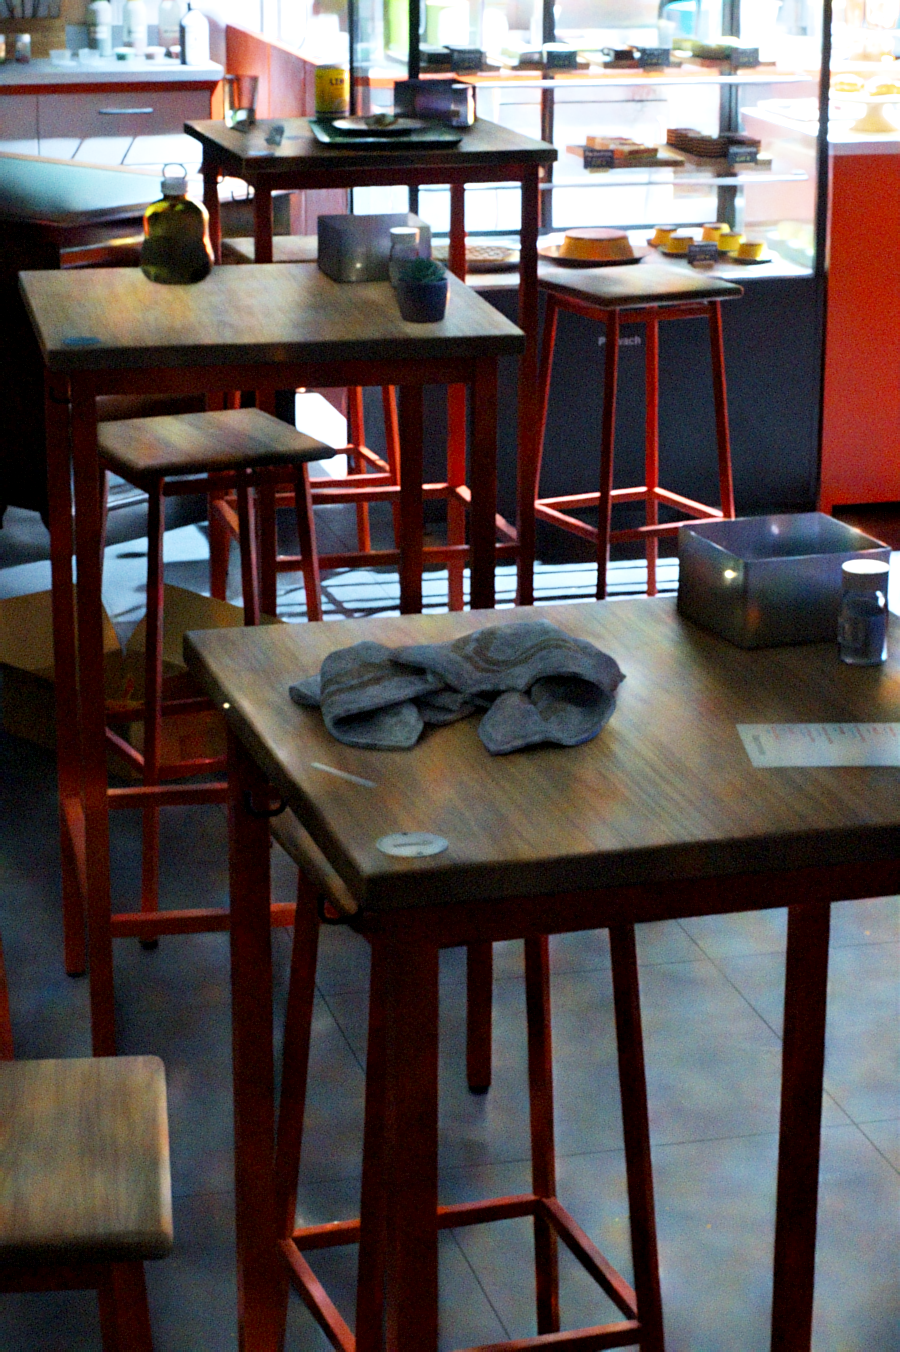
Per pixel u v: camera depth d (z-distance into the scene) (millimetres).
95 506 3836
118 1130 2314
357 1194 3874
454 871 2009
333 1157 3976
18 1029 4369
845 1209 3839
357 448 6757
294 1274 3094
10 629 5715
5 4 8762
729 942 4704
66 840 4491
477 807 2119
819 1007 2748
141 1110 2348
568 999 4486
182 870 4996
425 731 2283
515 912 2066
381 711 2287
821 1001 2747
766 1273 3676
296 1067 3089
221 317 3952
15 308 6898
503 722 2252
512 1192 3882
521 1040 4342
